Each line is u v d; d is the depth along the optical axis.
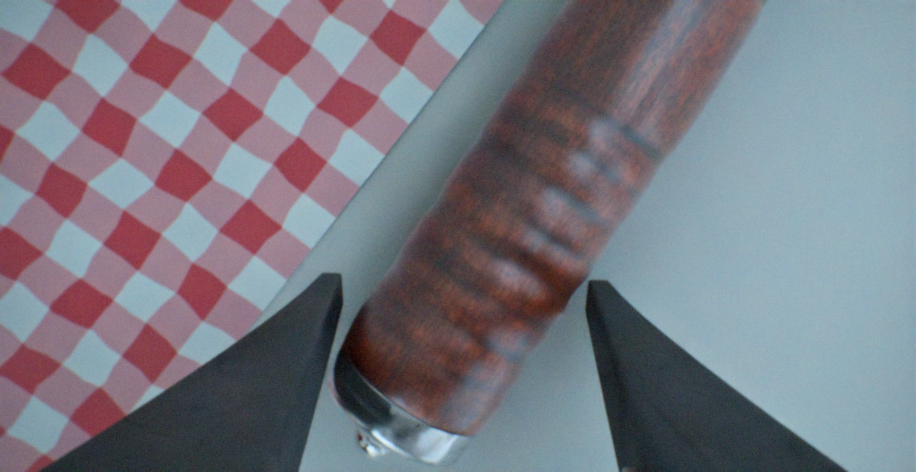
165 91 0.156
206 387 0.116
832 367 0.157
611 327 0.134
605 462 0.161
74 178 0.159
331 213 0.157
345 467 0.163
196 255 0.159
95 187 0.159
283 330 0.130
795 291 0.156
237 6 0.154
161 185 0.158
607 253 0.157
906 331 0.156
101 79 0.157
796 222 0.154
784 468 0.103
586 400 0.160
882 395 0.157
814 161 0.153
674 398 0.116
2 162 0.159
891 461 0.158
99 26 0.156
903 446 0.158
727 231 0.155
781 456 0.105
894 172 0.153
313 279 0.160
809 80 0.152
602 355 0.134
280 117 0.156
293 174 0.157
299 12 0.154
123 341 0.162
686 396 0.116
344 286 0.160
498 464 0.162
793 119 0.152
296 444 0.115
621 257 0.157
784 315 0.156
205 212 0.158
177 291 0.160
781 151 0.153
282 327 0.131
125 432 0.106
